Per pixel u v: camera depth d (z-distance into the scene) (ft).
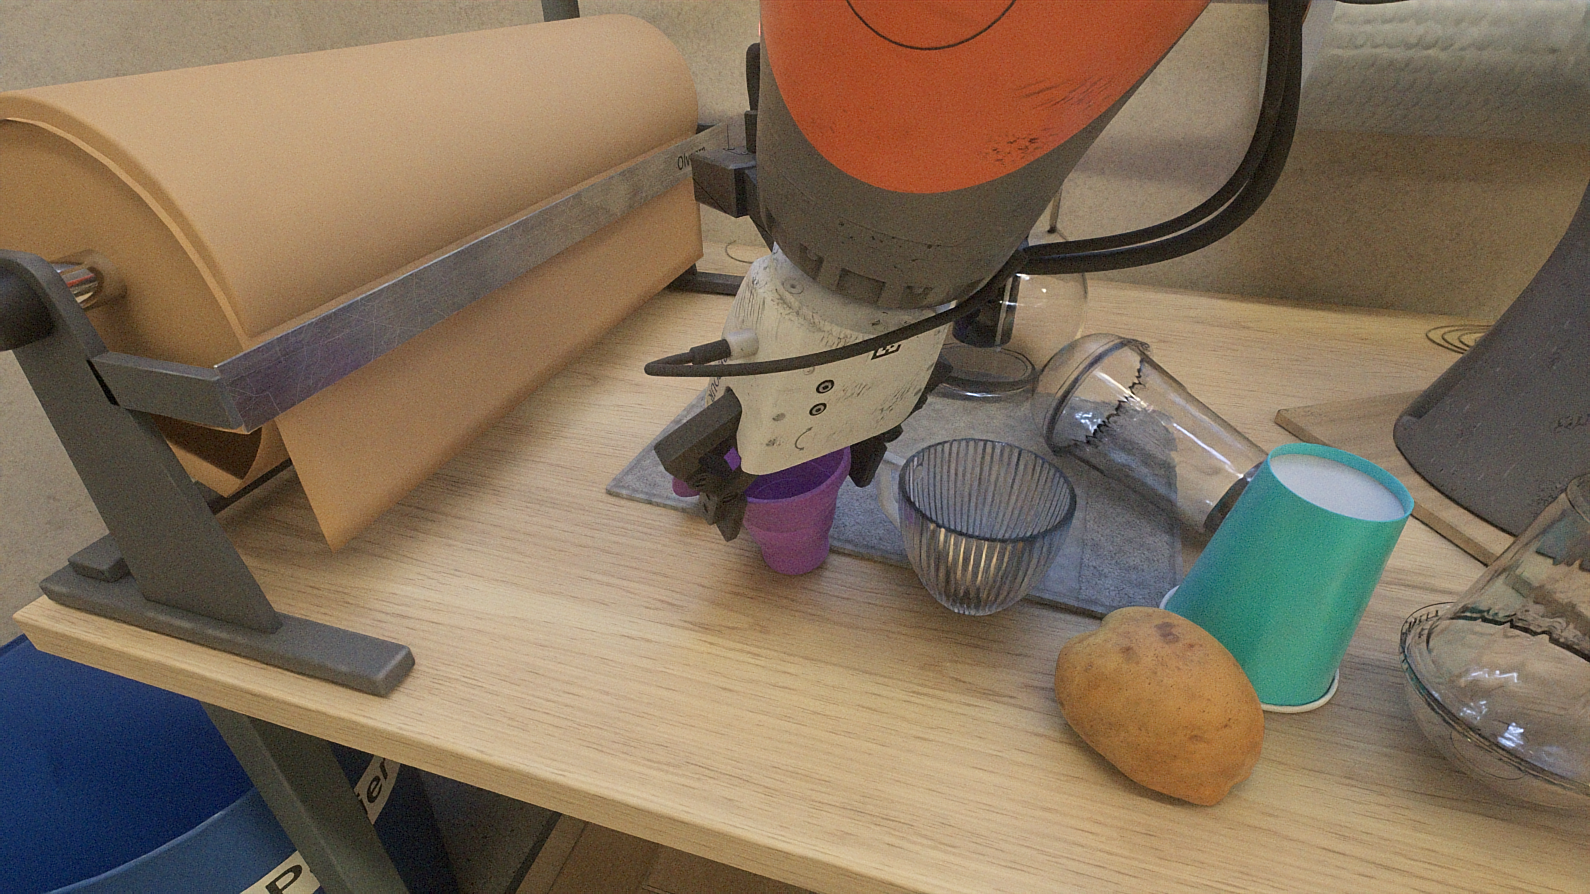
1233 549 1.221
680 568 1.545
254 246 1.079
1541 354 1.550
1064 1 0.531
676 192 2.338
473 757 1.190
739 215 1.121
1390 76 1.874
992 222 0.747
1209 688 1.030
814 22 0.618
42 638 1.443
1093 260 0.886
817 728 1.226
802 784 1.144
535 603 1.462
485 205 1.519
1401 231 2.609
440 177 1.398
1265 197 0.763
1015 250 0.907
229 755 3.385
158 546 1.267
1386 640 1.385
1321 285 2.768
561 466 1.852
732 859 1.120
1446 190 2.513
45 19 2.547
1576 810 1.110
